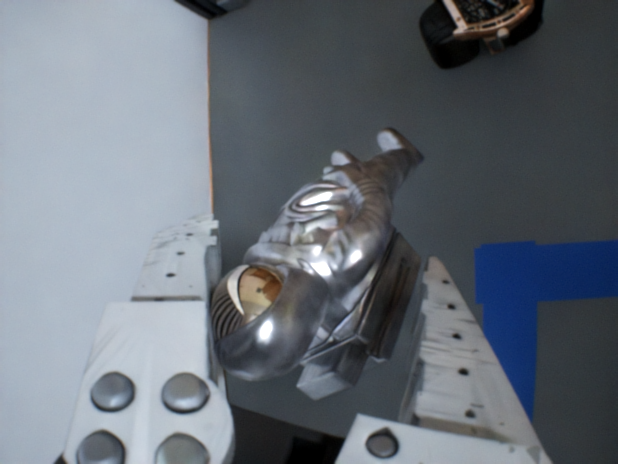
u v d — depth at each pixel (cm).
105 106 23.5
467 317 8.6
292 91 30.0
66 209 20.8
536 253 23.2
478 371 7.1
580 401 21.6
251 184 31.3
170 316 6.5
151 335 6.1
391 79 27.0
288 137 30.1
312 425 29.3
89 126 22.4
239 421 5.7
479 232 24.7
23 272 18.1
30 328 18.0
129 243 24.9
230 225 32.1
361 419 5.4
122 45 24.7
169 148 28.8
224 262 32.3
